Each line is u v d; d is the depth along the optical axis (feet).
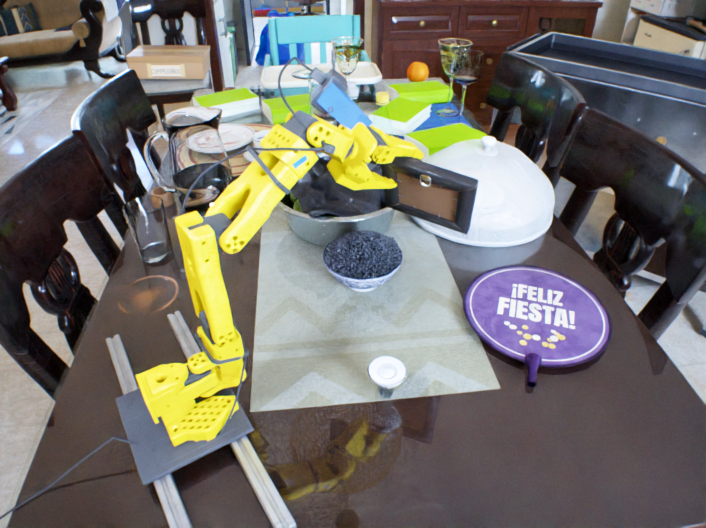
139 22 9.081
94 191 3.214
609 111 5.036
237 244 1.527
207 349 1.830
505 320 2.380
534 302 2.473
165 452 1.767
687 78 5.498
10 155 10.218
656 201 2.822
